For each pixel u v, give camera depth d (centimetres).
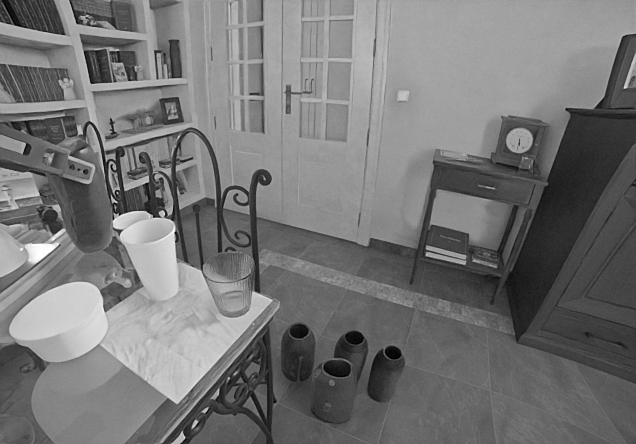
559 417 94.1
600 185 90.9
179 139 69.0
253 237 68.2
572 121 119.3
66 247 61.0
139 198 214.9
